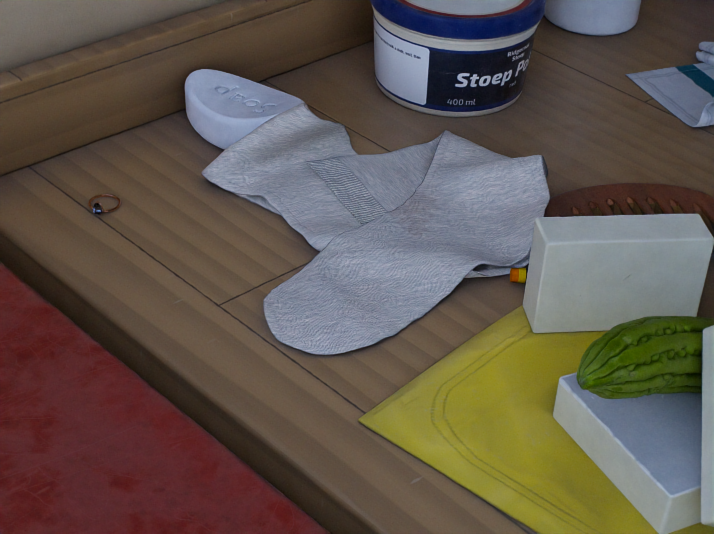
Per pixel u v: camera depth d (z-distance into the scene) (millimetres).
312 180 856
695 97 989
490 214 840
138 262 787
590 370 582
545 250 717
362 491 646
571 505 642
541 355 733
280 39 967
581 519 635
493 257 800
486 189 848
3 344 640
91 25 875
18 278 684
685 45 1061
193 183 859
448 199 849
